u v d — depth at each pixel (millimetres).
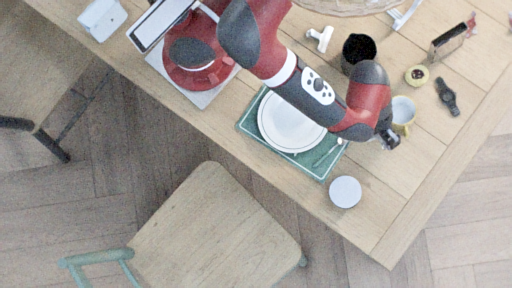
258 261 2910
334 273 3330
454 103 2623
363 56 2679
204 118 2699
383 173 2619
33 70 3092
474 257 3289
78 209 3467
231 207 2947
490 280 3270
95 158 3492
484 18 2663
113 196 3461
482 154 3346
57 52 3093
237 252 2921
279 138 2647
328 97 2111
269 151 2663
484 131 2609
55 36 3103
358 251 3334
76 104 3535
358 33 2694
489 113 2616
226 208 2948
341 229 2605
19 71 3096
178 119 3484
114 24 2740
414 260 3309
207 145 3456
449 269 3291
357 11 1777
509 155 3335
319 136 2632
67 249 3446
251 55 1978
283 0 1963
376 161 2627
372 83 2236
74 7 2798
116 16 2712
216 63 2648
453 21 2671
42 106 3067
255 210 2937
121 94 3523
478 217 3311
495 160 3338
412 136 2628
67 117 3530
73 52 3088
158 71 2721
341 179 2524
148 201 3444
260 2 1951
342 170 2632
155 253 2947
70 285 3422
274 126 2661
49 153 3514
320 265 3340
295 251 2903
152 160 3468
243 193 2950
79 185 3481
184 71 2653
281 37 2716
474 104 2625
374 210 2604
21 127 2975
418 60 2662
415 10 2688
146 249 2953
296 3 1815
